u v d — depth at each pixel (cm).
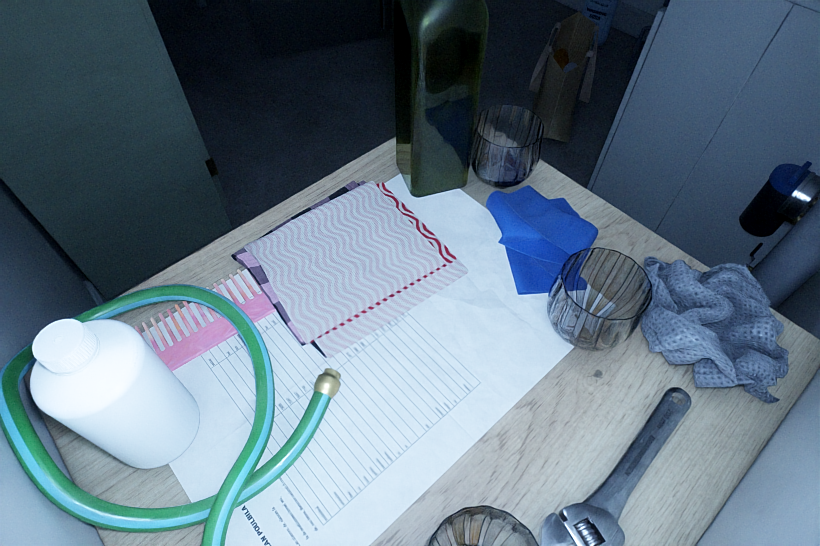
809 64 105.5
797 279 56.6
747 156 125.0
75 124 122.0
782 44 107.1
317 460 43.6
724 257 145.1
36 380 32.8
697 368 46.1
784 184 107.5
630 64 139.3
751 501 37.6
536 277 54.5
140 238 154.7
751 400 46.7
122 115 128.3
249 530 40.4
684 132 133.9
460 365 48.8
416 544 39.9
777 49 108.3
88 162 129.7
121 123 129.3
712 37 116.5
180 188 153.3
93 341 32.2
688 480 42.6
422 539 40.1
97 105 122.8
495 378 48.0
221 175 193.7
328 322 50.6
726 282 51.2
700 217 144.0
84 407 31.9
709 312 47.4
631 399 46.8
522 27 256.3
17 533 30.6
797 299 100.1
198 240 170.9
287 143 204.5
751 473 42.5
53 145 121.6
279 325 51.4
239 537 40.1
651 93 134.9
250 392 47.2
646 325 47.6
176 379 40.4
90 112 122.7
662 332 45.4
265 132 208.6
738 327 48.3
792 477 34.5
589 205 61.2
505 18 261.5
